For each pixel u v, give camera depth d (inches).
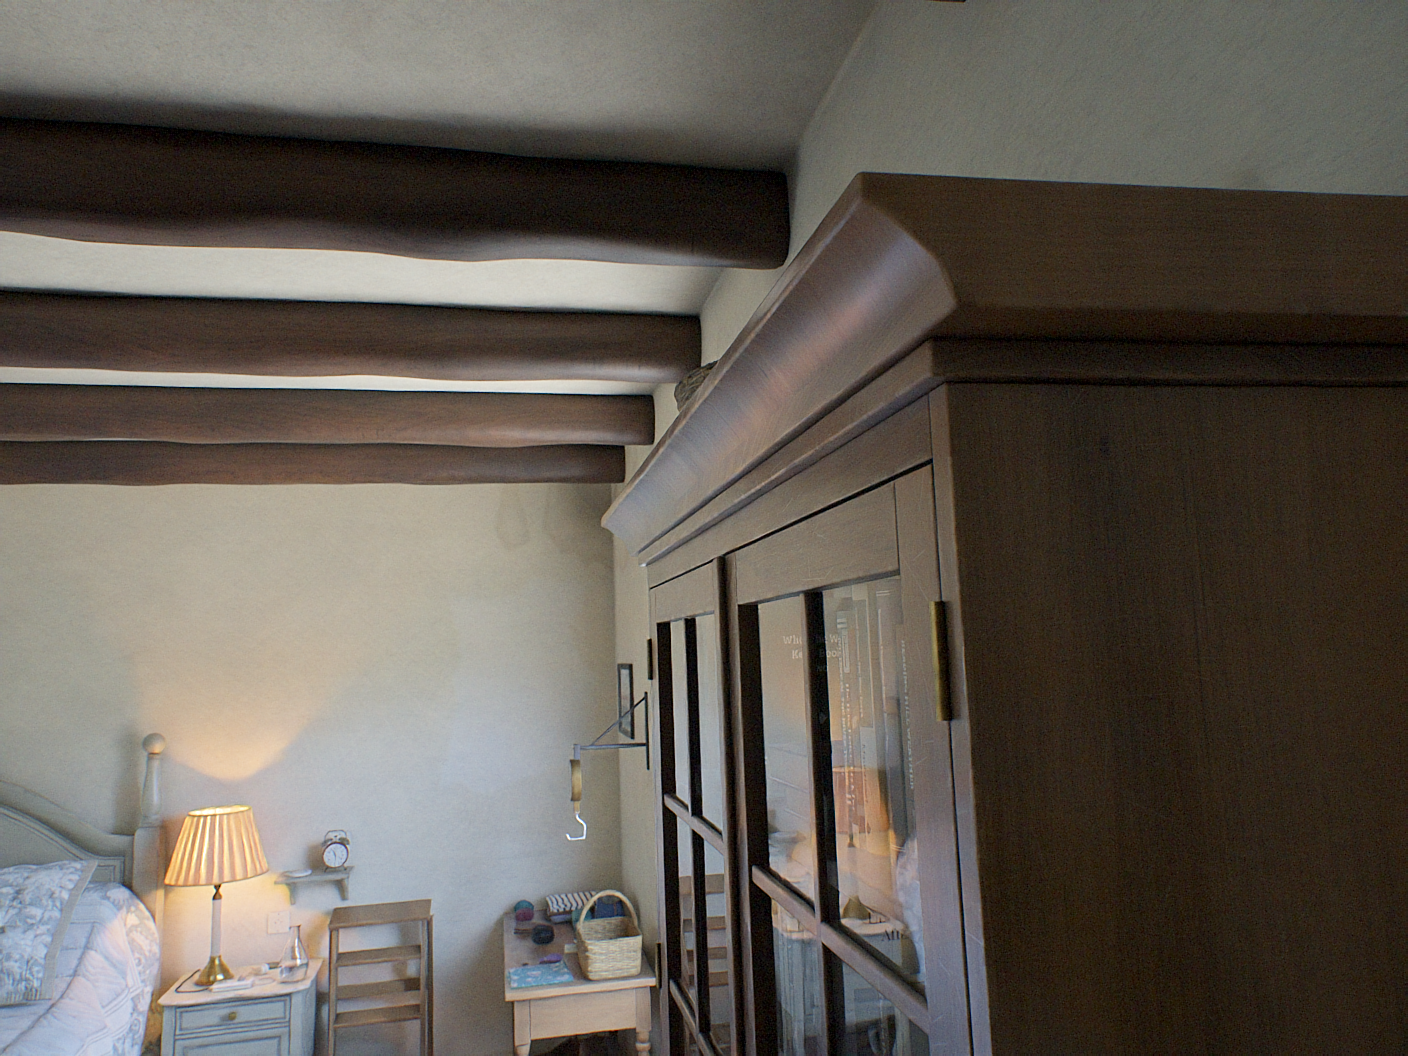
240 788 171.59
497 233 71.01
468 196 69.98
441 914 175.21
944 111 49.33
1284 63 28.53
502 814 179.04
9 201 65.24
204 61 60.25
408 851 175.39
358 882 173.32
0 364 96.12
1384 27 25.47
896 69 55.06
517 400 135.34
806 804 38.96
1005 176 43.57
